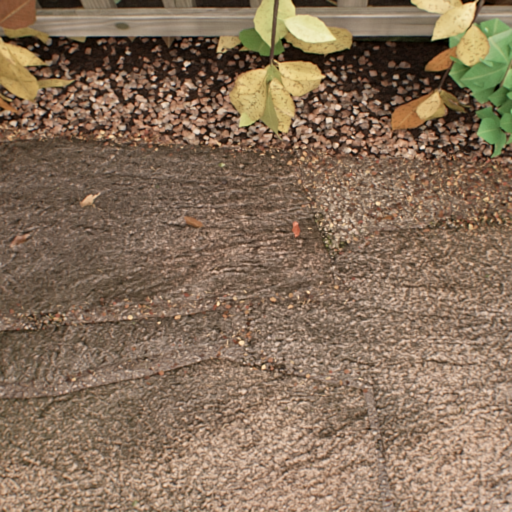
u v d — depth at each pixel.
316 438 0.775
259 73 0.826
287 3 0.738
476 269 0.870
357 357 0.819
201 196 0.949
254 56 1.086
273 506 0.741
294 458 0.765
